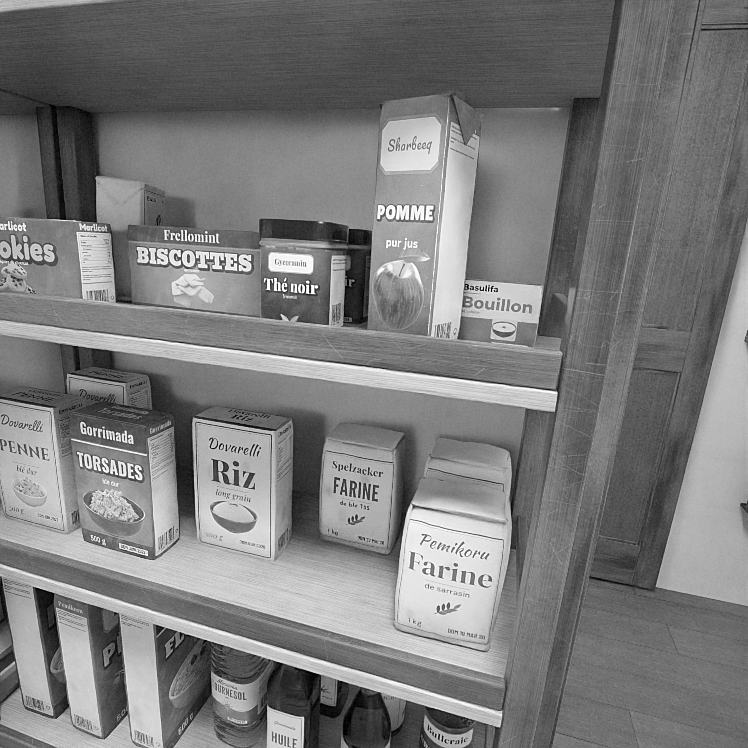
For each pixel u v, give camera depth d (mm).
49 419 611
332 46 442
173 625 524
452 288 448
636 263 598
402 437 659
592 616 1677
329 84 549
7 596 686
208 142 725
